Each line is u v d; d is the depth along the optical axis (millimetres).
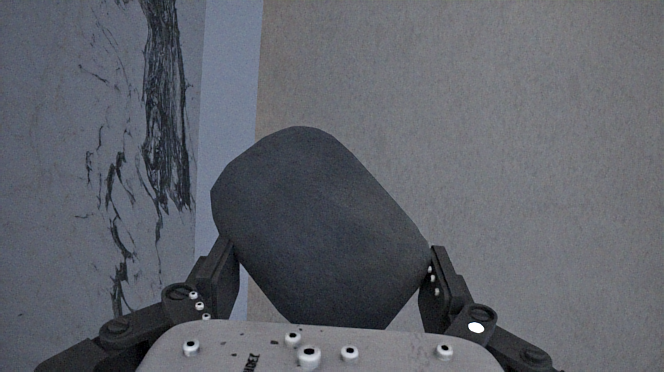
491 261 475
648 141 417
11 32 223
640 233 424
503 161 466
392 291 171
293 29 539
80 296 286
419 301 194
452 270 169
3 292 233
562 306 452
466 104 475
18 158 236
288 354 111
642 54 415
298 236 175
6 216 232
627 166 425
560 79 442
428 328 174
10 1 220
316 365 107
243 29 445
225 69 424
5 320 235
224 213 179
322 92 530
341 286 169
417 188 498
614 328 435
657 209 417
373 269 172
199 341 114
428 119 490
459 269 487
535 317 462
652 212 419
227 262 168
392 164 506
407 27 492
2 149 227
